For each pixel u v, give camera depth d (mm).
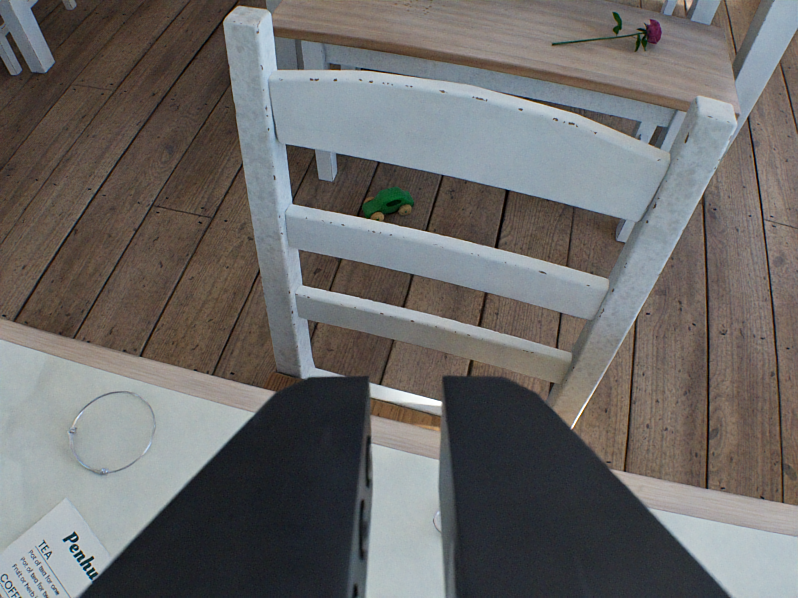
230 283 1366
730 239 1466
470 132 436
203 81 1743
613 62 1104
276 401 94
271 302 652
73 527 365
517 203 1507
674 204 422
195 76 1757
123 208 1479
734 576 358
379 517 378
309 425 88
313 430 87
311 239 572
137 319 1312
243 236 1437
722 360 1285
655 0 2058
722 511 381
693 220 1496
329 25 1143
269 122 470
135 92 1719
